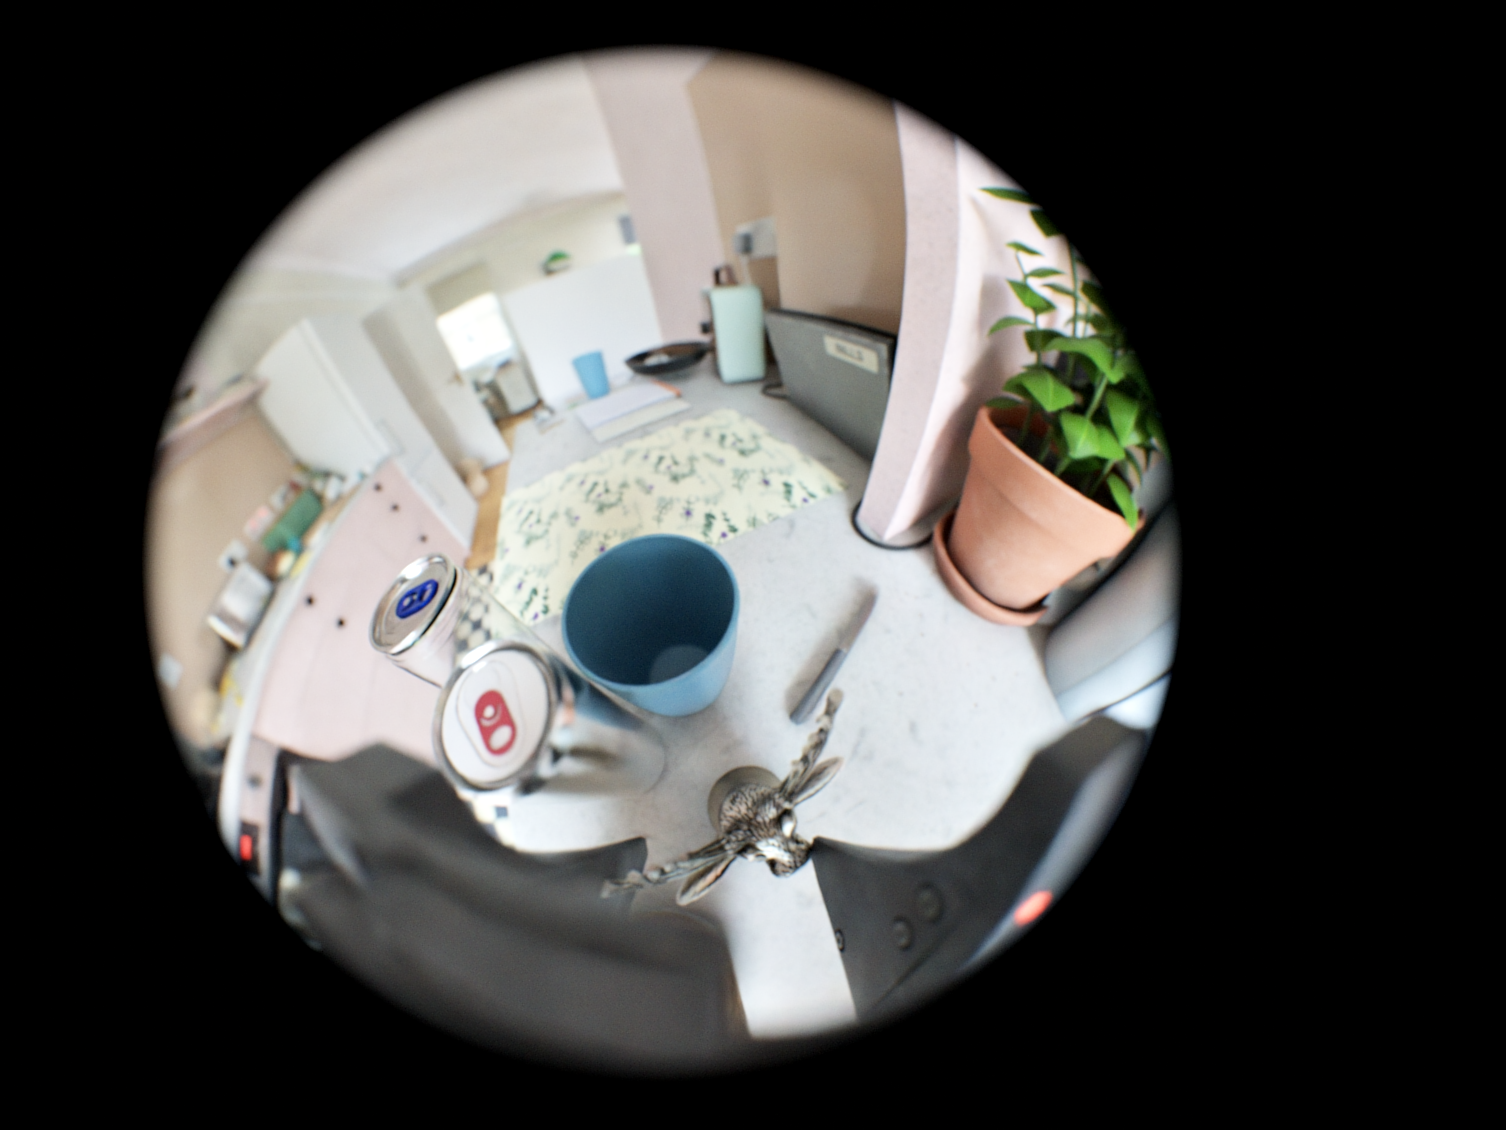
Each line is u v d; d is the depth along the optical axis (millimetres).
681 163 434
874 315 259
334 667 664
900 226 152
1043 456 110
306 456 1051
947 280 90
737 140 273
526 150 1054
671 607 207
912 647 187
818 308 330
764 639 226
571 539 355
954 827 102
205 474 426
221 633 372
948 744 137
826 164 153
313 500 996
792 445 389
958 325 106
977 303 96
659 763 166
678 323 1043
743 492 342
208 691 300
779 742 175
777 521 302
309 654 583
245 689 337
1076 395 118
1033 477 97
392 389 1416
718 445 424
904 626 200
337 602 769
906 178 61
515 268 2996
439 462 1880
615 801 171
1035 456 119
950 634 182
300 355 723
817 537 277
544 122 760
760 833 85
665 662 229
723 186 405
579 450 521
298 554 770
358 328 1059
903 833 114
